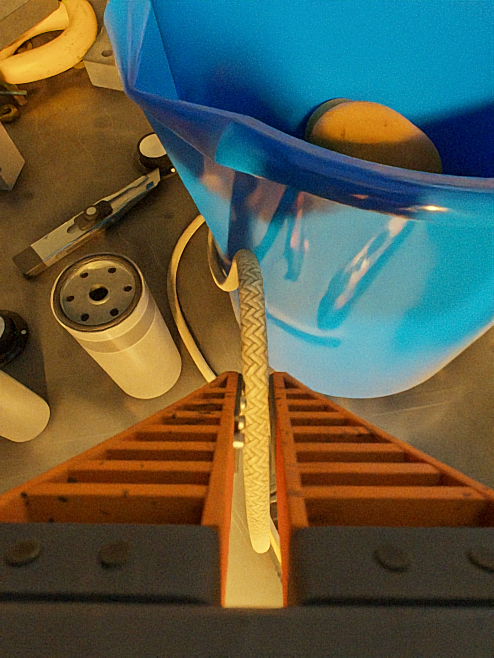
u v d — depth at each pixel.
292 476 0.080
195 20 0.250
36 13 0.555
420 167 0.298
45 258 0.434
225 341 0.403
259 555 0.329
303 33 0.322
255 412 0.130
